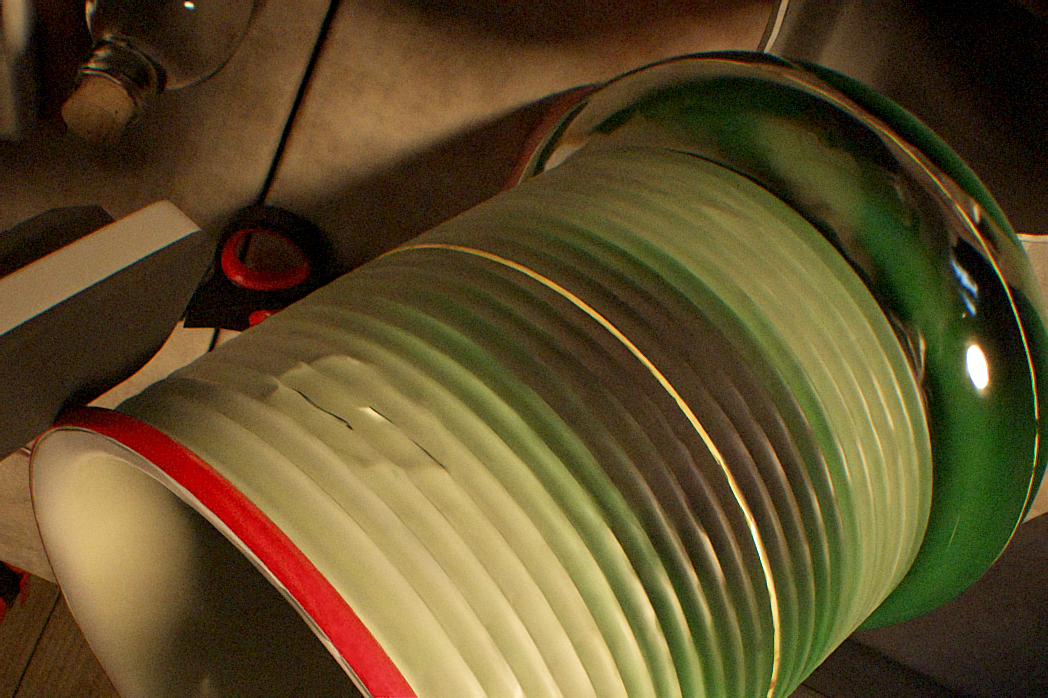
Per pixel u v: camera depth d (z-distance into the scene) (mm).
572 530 117
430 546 111
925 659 2463
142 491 155
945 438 150
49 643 1877
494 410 118
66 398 121
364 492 111
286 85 365
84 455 125
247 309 475
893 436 143
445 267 132
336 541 108
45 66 329
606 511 120
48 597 1892
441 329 123
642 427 123
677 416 125
